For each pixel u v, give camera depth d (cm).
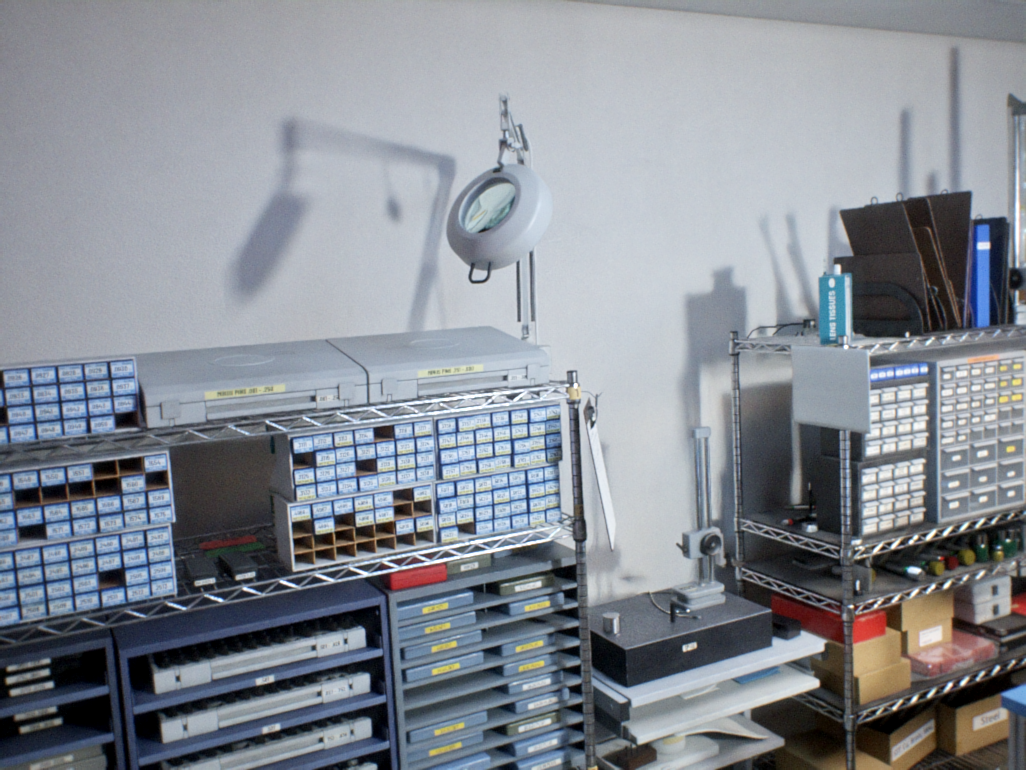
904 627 286.9
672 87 295.7
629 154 290.4
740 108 308.2
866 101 332.8
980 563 287.9
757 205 314.2
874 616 270.5
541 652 225.1
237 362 196.5
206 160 235.0
